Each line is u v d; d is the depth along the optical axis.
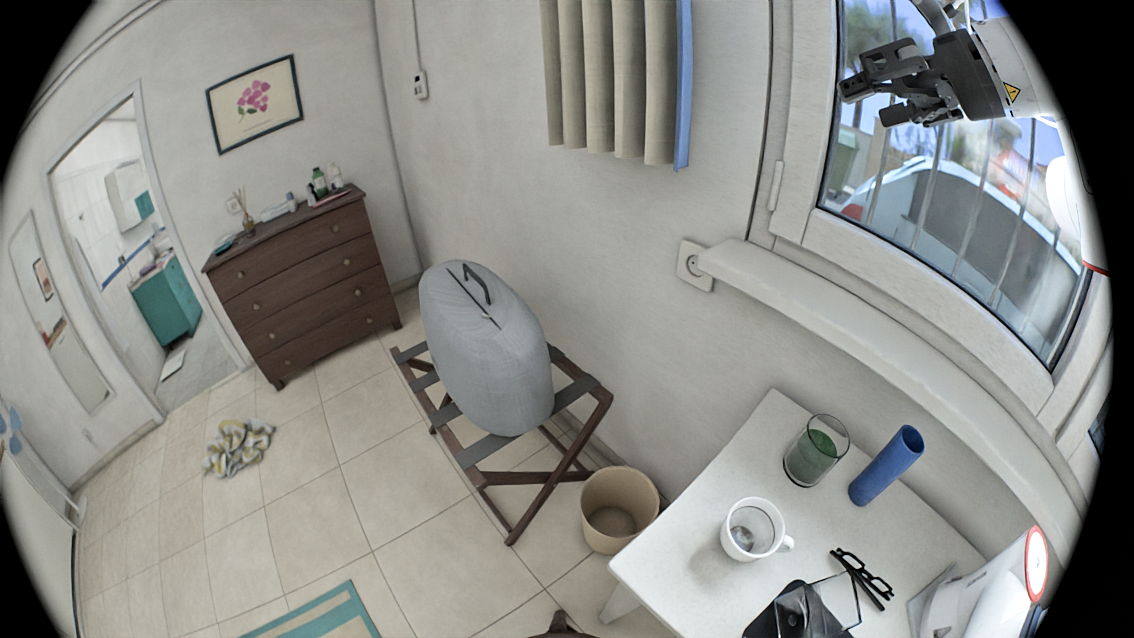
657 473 1.069
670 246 0.665
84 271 0.811
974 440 0.185
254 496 1.145
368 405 1.577
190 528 0.934
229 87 0.968
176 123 0.842
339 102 1.458
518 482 0.900
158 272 1.722
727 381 0.687
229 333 1.648
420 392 0.965
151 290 1.718
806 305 0.382
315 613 0.806
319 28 1.104
